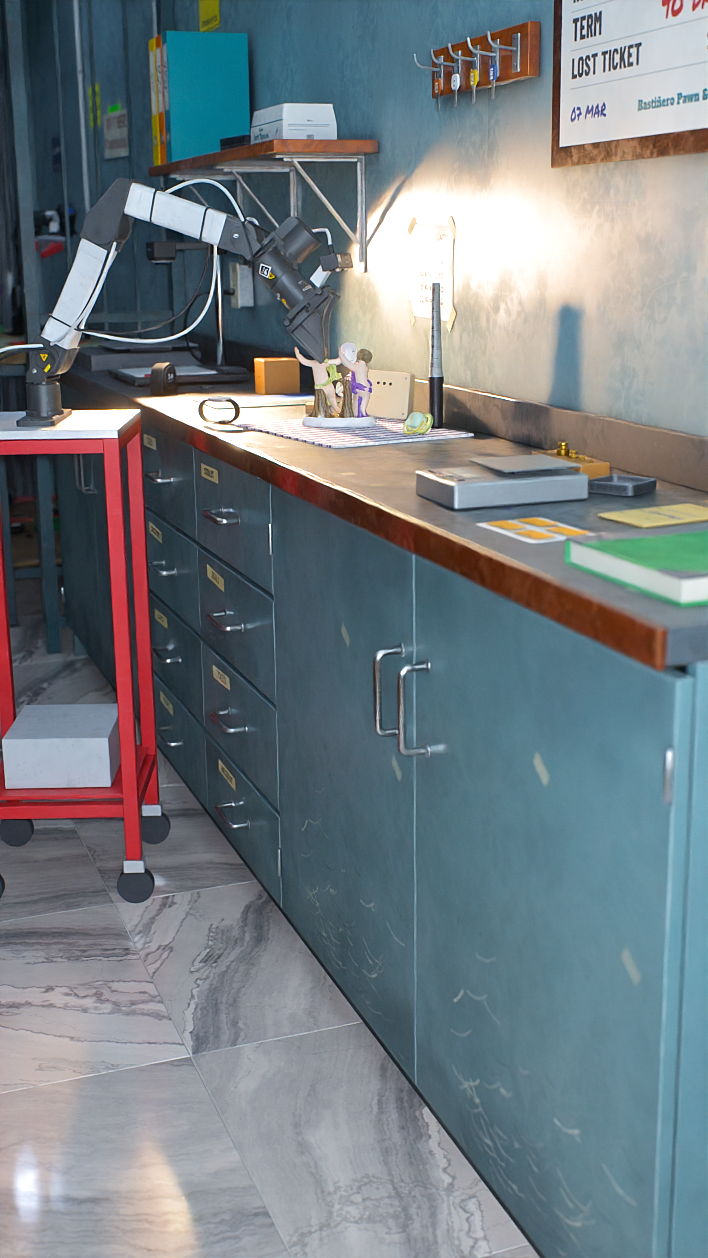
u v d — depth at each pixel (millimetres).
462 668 1766
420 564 1857
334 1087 2256
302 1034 2410
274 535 2433
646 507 1881
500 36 2399
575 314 2303
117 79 5140
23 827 3163
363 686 2100
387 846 2072
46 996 2541
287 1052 2355
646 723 1379
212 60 3652
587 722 1487
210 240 2656
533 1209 1728
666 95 1981
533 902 1646
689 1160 1453
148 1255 1887
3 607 3041
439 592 1809
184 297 4552
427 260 2810
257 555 2539
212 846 3163
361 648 2092
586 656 1475
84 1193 2012
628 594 1424
